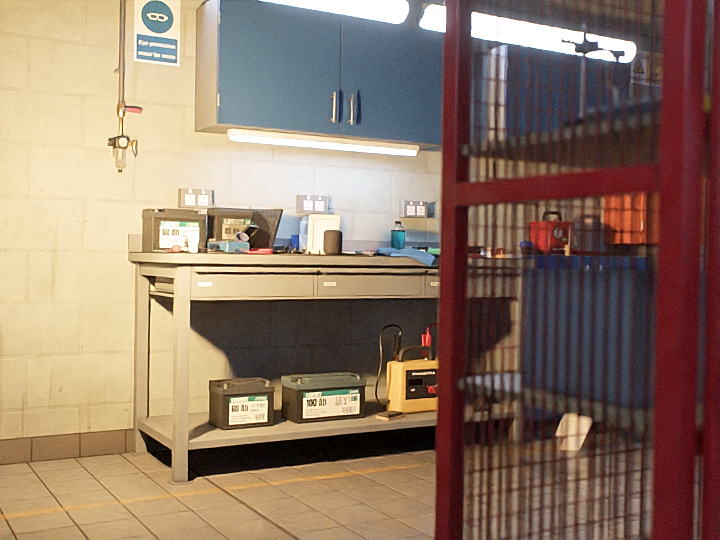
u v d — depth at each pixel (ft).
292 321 14.219
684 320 4.078
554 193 4.817
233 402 12.146
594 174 4.557
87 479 11.387
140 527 9.437
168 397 13.223
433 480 11.630
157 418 12.861
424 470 12.164
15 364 12.134
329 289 12.246
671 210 4.125
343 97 13.472
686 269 4.077
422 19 14.813
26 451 12.208
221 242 11.864
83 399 12.600
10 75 12.018
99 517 9.769
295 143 13.409
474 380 5.488
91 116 12.566
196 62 13.257
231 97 12.569
